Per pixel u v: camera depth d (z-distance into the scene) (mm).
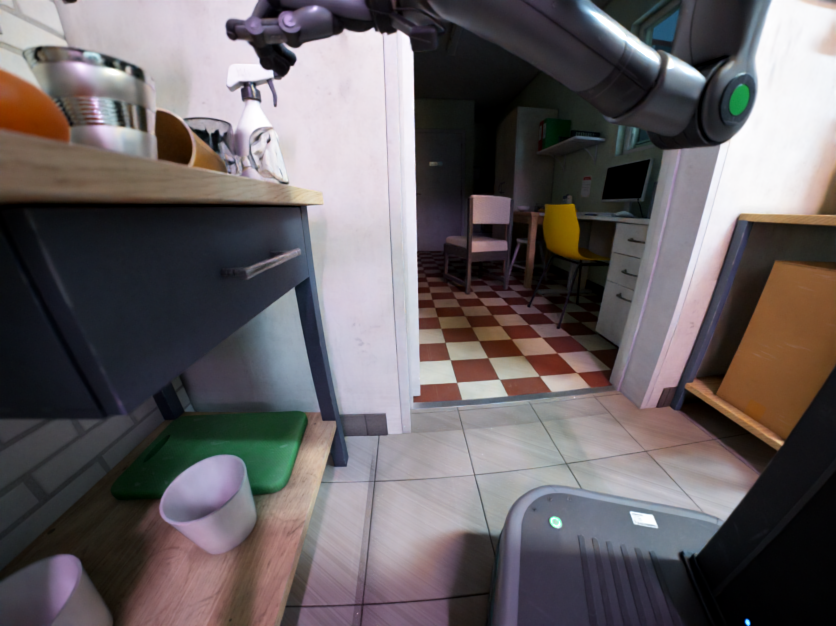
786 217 621
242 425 674
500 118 4663
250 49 525
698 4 234
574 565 360
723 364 965
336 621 462
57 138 142
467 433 952
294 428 673
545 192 3181
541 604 319
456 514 672
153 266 202
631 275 1286
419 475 791
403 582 527
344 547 593
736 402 792
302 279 550
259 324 772
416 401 1128
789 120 641
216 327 281
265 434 648
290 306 759
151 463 544
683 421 931
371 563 562
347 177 647
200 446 599
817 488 210
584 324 1832
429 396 1158
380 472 801
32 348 148
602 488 714
